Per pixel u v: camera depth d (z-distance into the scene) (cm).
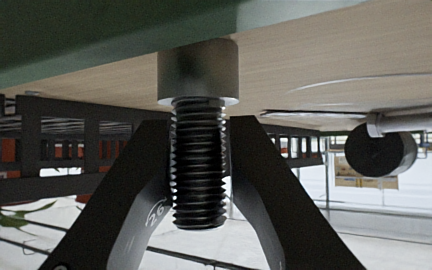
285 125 54.4
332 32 11.3
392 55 14.1
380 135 35.7
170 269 573.0
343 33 11.4
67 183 24.9
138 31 7.6
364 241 735.1
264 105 29.6
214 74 11.4
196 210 11.6
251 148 11.1
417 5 9.2
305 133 62.9
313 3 6.2
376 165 45.7
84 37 8.6
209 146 12.0
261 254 650.6
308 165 62.8
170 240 761.5
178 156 12.2
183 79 11.4
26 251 685.2
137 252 11.0
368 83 20.1
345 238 763.0
